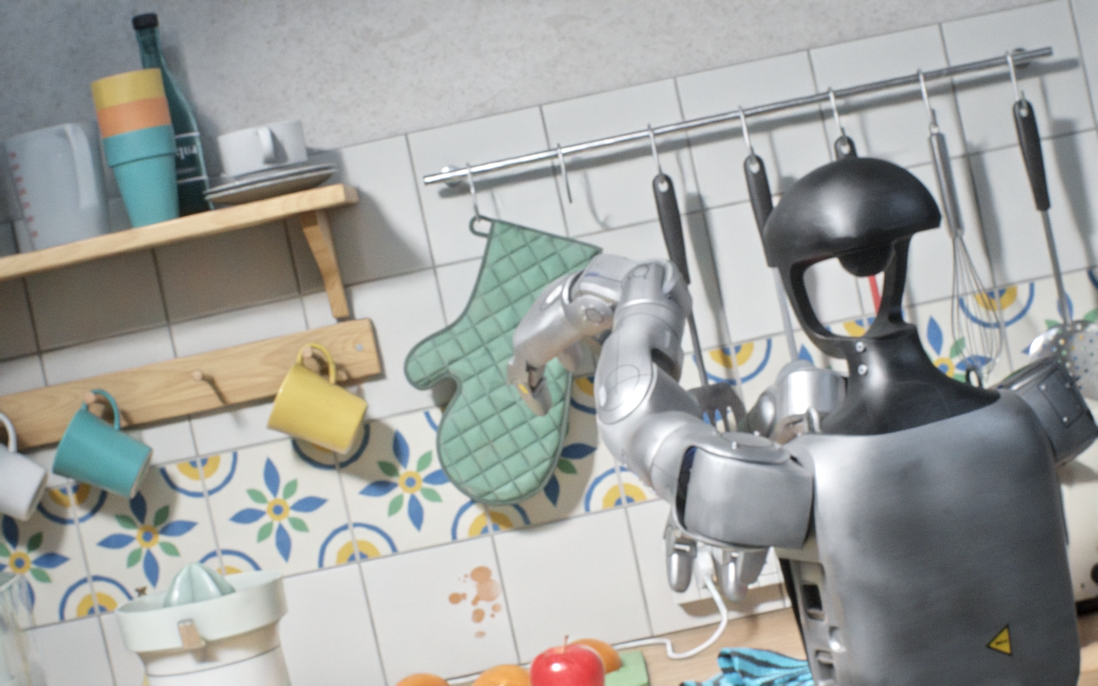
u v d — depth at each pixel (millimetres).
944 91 2628
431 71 2634
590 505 2647
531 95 2636
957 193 2575
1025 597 1774
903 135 2631
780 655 2303
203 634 2267
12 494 2549
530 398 2197
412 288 2636
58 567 2648
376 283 2636
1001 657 1767
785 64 2626
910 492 1737
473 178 2631
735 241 2635
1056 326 2579
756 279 2638
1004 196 2635
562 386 2577
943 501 1745
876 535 1728
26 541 2646
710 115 2593
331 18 2631
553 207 2633
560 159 2585
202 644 2261
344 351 2622
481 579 2652
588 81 2636
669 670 2450
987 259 2638
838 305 2640
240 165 2503
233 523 2646
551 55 2634
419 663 2657
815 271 2638
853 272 1793
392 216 2632
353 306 2637
